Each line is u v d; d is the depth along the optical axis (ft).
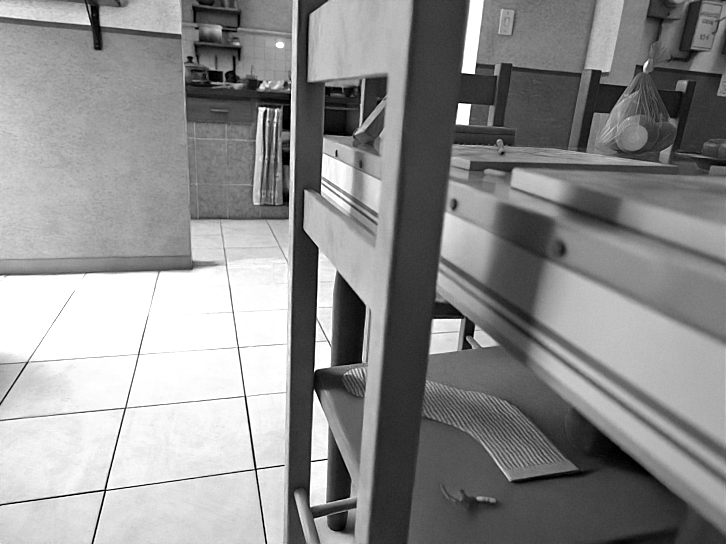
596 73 4.107
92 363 5.202
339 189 2.274
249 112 11.107
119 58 7.000
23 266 7.463
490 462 1.822
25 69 6.741
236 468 3.861
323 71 1.643
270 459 3.980
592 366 0.799
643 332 0.703
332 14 1.514
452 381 2.353
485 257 1.097
